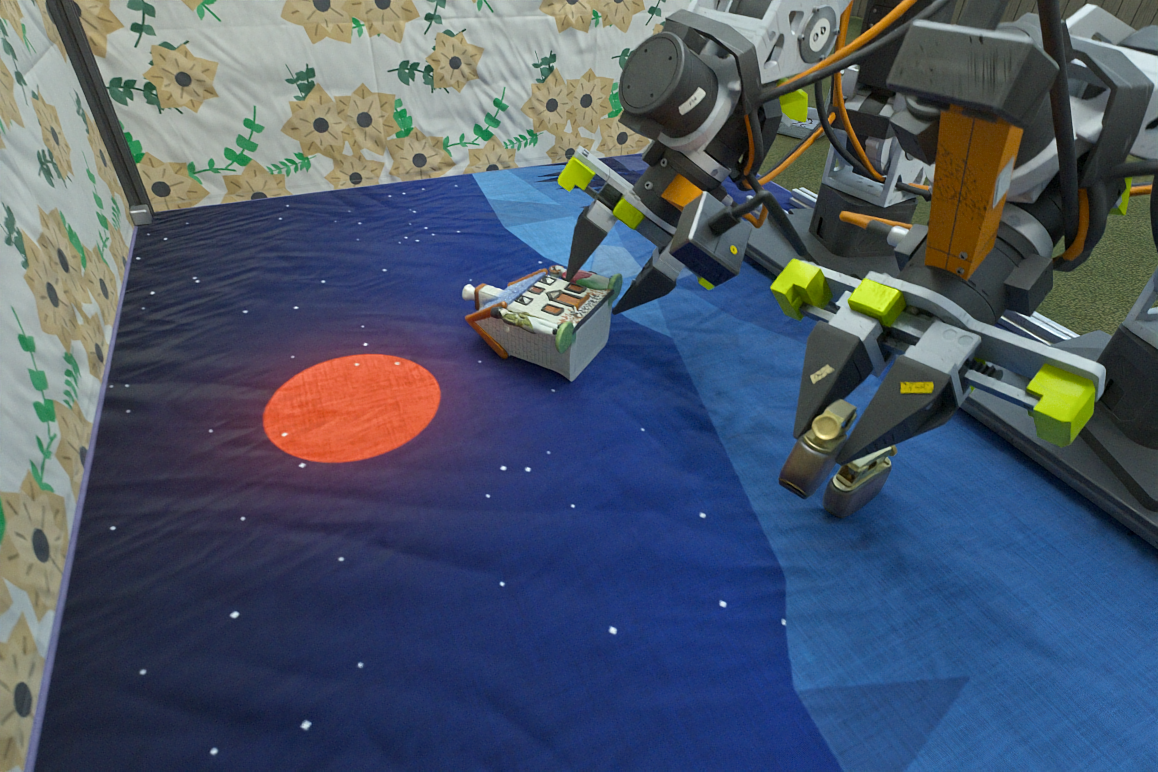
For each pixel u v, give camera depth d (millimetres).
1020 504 452
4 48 493
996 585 398
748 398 537
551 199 862
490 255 727
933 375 300
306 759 306
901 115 311
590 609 375
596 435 494
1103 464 449
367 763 305
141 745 308
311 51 761
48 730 311
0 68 476
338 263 699
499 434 491
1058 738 325
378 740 314
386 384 535
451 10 798
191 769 300
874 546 419
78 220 566
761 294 677
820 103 576
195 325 595
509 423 502
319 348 573
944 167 281
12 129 471
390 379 541
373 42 783
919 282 326
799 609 380
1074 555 418
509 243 752
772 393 543
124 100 714
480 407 516
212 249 716
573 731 320
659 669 347
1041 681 349
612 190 542
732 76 443
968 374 314
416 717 323
